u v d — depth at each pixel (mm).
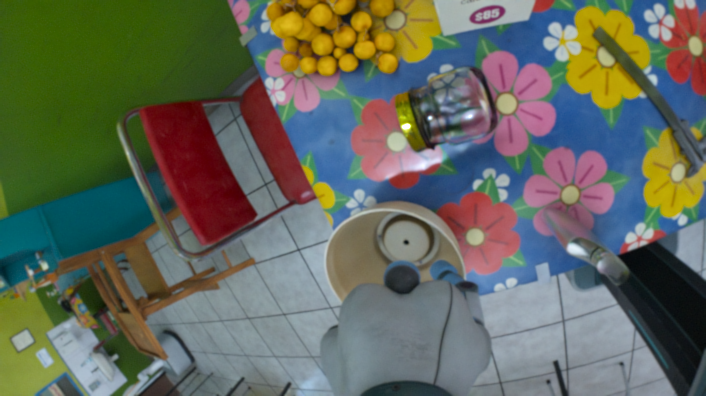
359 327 128
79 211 1142
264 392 2249
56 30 337
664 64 188
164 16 538
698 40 155
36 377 1799
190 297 2088
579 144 263
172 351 2392
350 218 277
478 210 333
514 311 1134
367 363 116
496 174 311
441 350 117
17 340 1761
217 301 1928
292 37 319
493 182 316
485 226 337
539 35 239
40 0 248
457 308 132
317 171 394
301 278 1504
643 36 189
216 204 550
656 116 212
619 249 276
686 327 328
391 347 117
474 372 114
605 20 202
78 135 744
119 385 2761
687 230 719
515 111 280
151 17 512
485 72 277
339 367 140
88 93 601
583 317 1017
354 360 121
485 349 127
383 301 140
